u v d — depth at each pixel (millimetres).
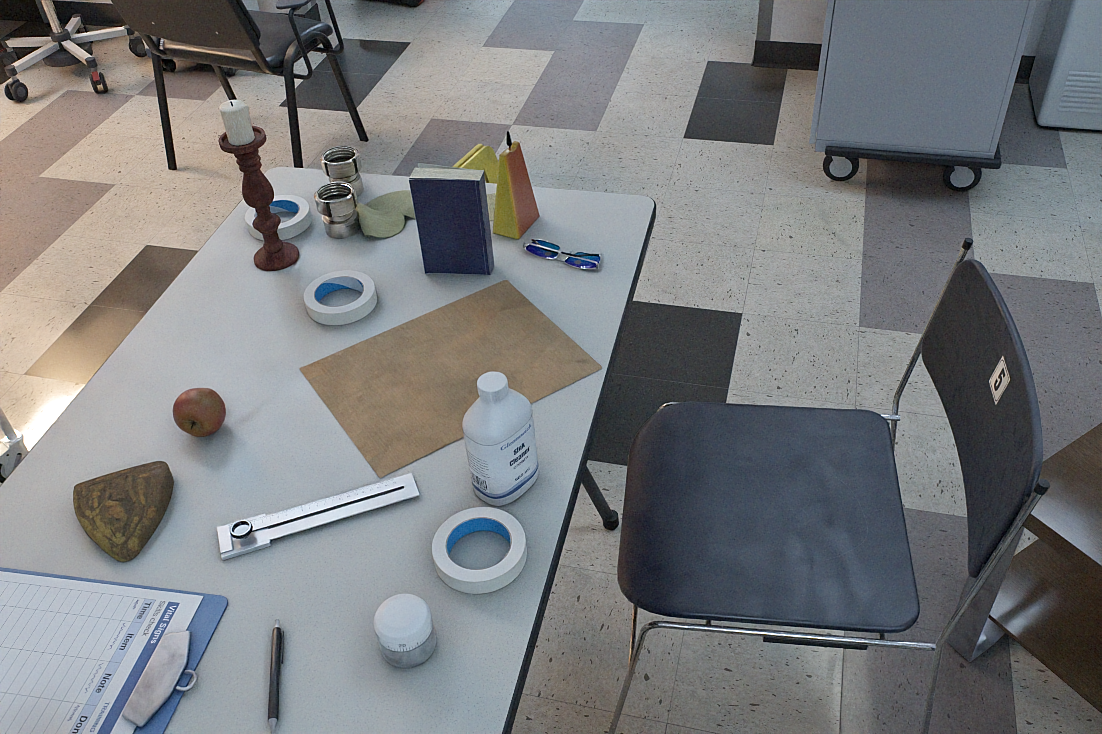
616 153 3360
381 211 1782
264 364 1492
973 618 1816
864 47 2802
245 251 1717
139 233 3138
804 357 2552
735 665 1909
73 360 2688
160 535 1256
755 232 2977
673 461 1708
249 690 1087
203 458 1352
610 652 1943
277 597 1176
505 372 1450
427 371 1460
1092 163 3169
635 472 1723
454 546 1220
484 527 1231
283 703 1073
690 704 1853
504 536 1224
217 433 1387
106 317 2822
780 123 3457
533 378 1438
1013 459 1289
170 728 1058
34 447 1384
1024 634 1745
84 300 2888
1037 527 1589
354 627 1140
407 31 4193
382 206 1798
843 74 2868
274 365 1489
